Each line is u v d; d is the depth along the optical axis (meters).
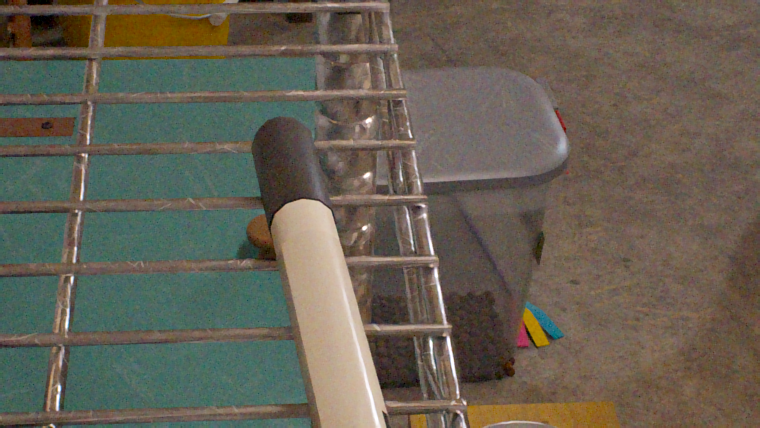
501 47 2.241
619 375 1.676
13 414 0.354
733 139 2.062
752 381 1.674
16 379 0.975
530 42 2.255
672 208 1.930
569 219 1.905
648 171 1.995
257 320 1.028
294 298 0.369
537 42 2.256
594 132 2.065
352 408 0.335
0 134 1.198
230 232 1.106
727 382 1.672
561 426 1.397
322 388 0.343
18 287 1.049
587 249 1.856
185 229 1.107
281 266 0.383
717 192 1.961
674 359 1.700
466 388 1.652
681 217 1.915
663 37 2.279
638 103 2.128
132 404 0.960
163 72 1.280
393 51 0.495
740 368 1.691
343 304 0.364
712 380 1.674
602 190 1.957
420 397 1.638
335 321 0.357
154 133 1.206
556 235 1.877
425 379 0.412
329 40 0.606
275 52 0.492
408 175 0.443
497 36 2.267
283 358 0.999
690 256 1.851
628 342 1.720
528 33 2.276
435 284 0.402
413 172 0.443
